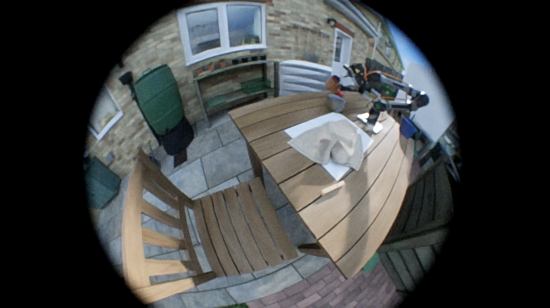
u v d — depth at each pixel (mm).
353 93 803
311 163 355
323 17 795
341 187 309
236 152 1353
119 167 962
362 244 209
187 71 1017
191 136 1467
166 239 230
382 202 268
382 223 229
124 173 1118
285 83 1310
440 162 324
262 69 1656
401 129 506
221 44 960
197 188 1103
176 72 908
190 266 258
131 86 481
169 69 643
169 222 297
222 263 398
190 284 175
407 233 364
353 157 351
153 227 772
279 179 328
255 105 549
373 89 2932
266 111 512
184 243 320
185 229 380
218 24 625
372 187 301
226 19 595
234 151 1362
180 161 1296
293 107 535
